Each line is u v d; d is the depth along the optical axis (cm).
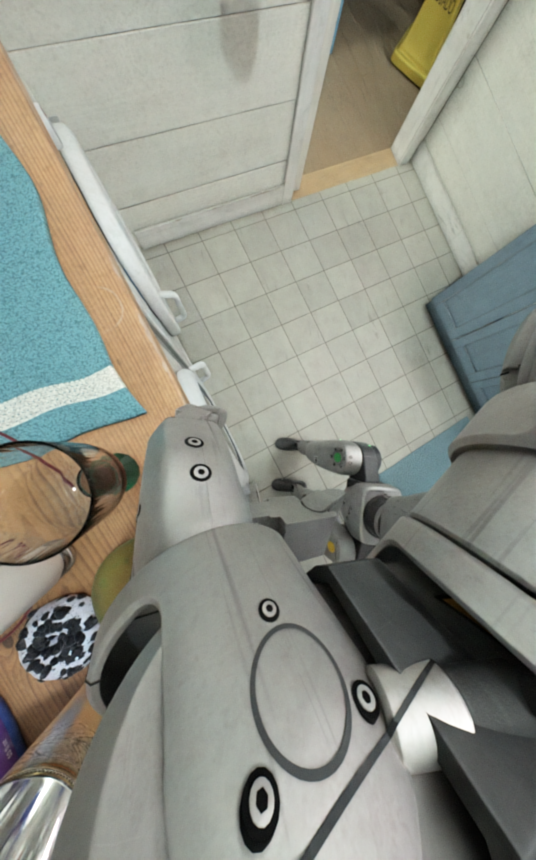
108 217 47.7
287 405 122.2
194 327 115.5
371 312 132.6
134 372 26.9
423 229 140.6
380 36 140.8
